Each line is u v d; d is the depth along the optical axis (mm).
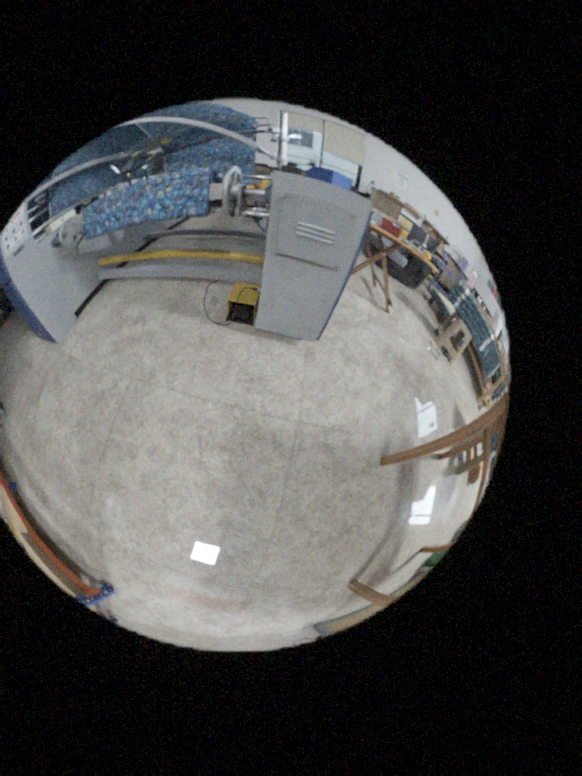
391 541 406
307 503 591
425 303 1441
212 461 680
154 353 910
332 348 946
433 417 726
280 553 484
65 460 601
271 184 337
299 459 683
